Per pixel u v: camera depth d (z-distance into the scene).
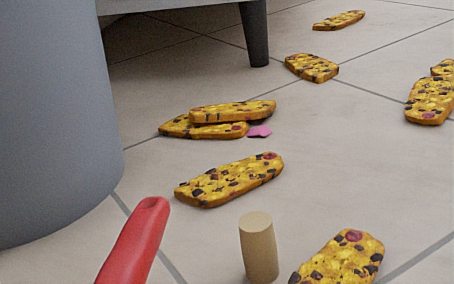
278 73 0.645
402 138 0.452
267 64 0.679
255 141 0.491
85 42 0.386
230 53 0.750
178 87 0.657
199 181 0.425
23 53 0.335
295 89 0.590
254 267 0.311
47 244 0.393
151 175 0.463
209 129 0.512
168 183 0.446
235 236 0.365
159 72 0.723
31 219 0.389
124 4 0.635
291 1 0.983
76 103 0.384
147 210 0.280
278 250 0.345
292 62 0.651
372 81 0.576
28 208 0.384
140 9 0.634
